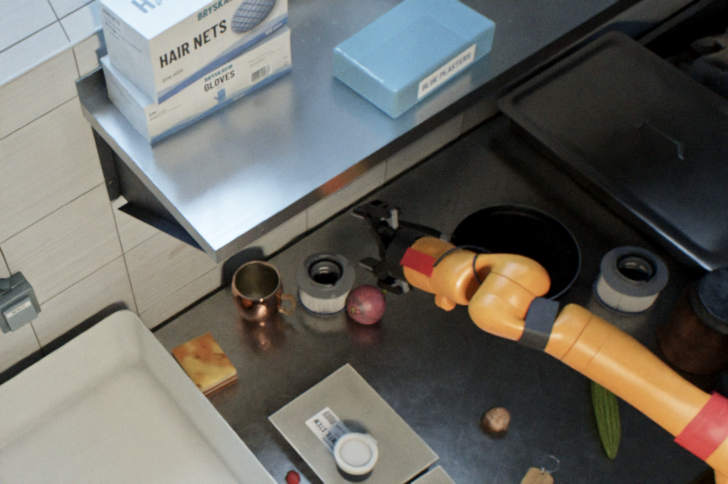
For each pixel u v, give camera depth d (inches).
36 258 65.90
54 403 75.21
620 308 71.41
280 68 55.89
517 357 71.44
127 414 74.53
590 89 80.24
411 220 79.54
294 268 79.07
